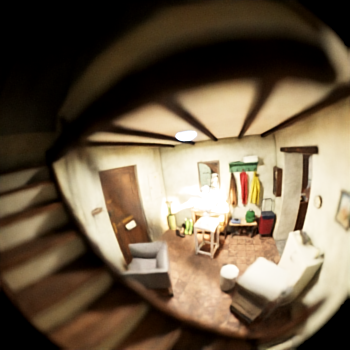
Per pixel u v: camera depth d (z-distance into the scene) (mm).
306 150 999
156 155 3273
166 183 3505
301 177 1663
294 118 821
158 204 3217
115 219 404
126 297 469
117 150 2099
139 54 282
